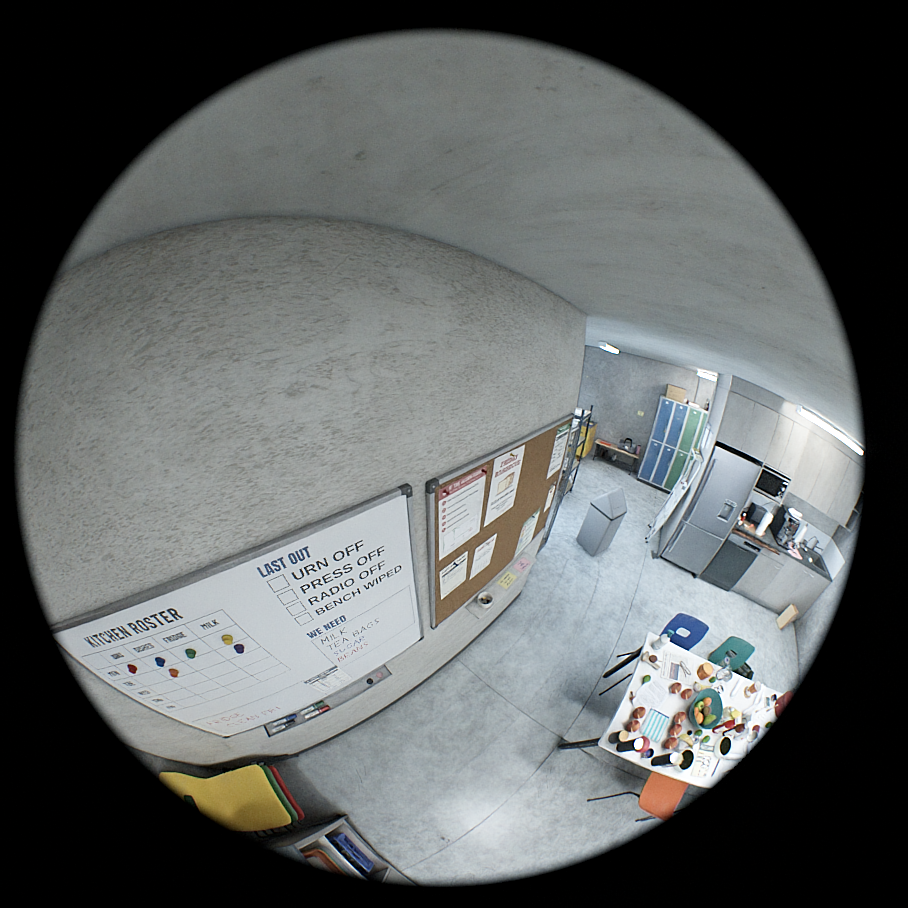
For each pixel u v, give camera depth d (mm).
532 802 440
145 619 182
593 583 2186
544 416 1030
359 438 469
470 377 624
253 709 406
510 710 1168
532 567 2502
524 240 365
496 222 305
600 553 2566
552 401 1046
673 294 379
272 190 142
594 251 333
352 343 390
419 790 607
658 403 3644
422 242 387
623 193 131
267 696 444
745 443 1241
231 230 171
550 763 704
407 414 530
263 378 308
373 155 130
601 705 1021
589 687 1200
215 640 312
